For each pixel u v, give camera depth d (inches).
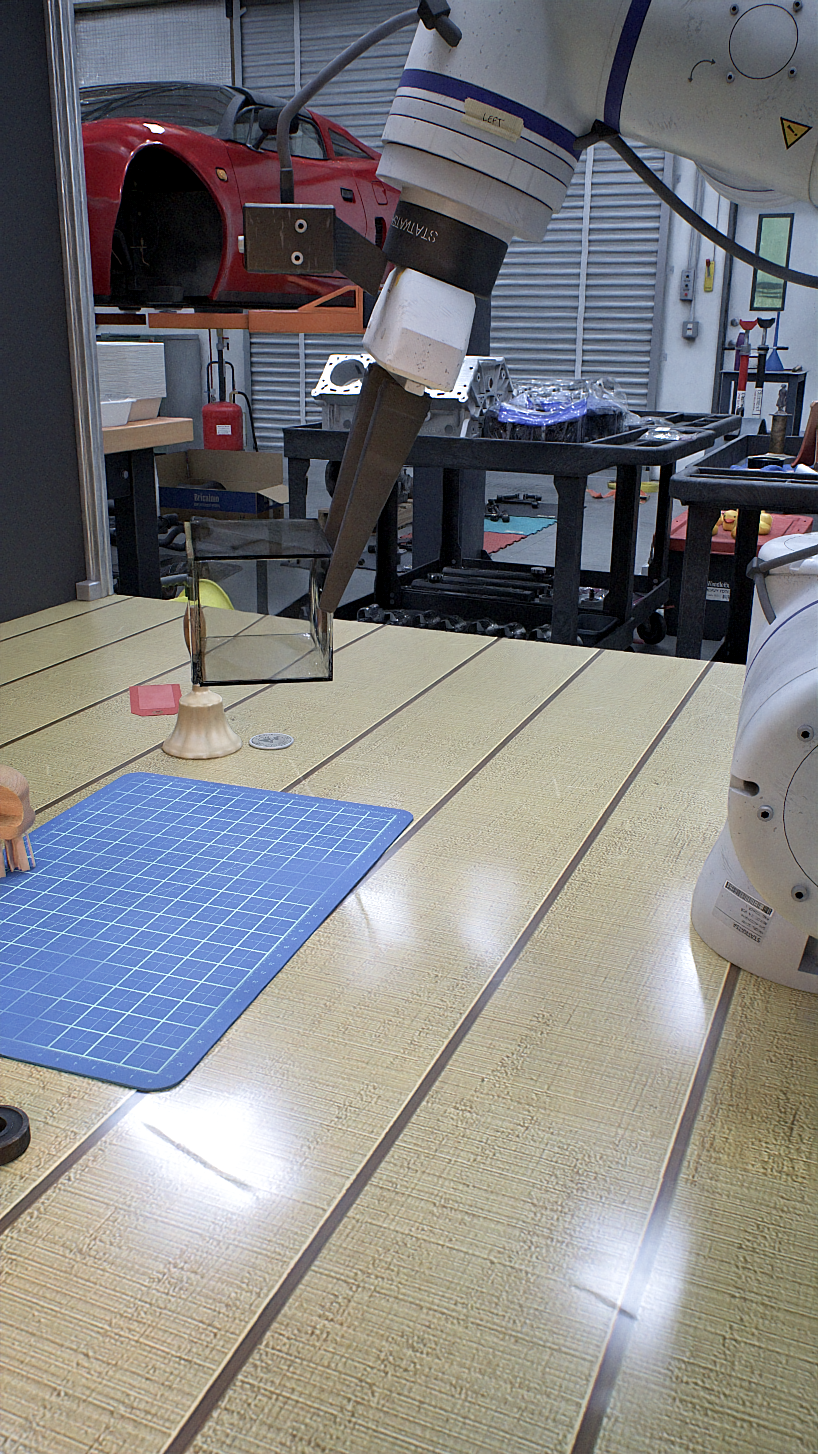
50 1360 20.43
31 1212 23.80
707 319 341.96
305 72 363.37
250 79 371.05
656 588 169.36
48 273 68.84
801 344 337.59
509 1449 18.93
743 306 340.50
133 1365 20.36
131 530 92.35
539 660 62.97
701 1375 20.30
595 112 23.41
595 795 45.11
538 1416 19.50
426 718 53.59
